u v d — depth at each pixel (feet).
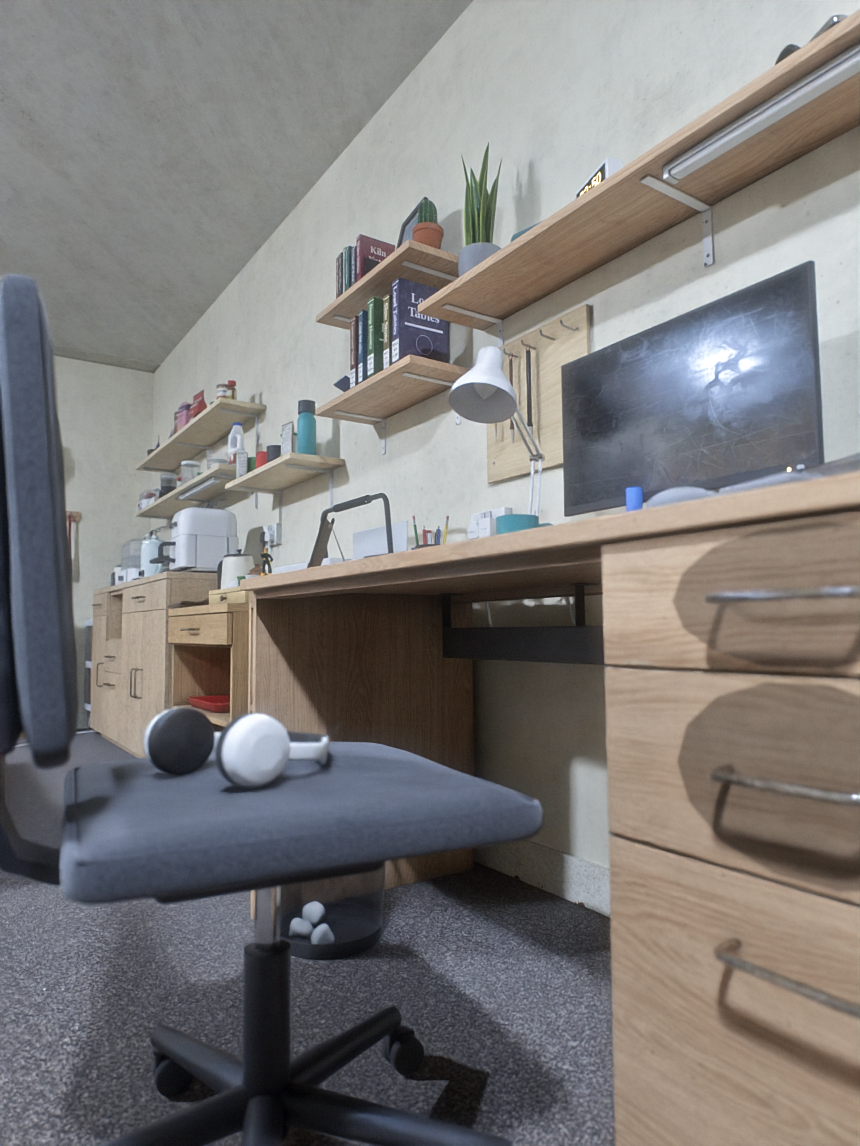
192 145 9.262
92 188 10.139
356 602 5.913
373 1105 2.637
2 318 1.927
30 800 9.123
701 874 2.190
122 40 7.598
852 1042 1.819
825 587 1.802
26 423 1.911
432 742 6.230
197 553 10.568
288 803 2.300
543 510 6.082
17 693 2.051
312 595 5.017
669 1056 2.259
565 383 5.063
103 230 11.204
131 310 14.004
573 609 5.759
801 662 1.961
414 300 6.911
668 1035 2.265
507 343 6.454
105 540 16.542
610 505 4.689
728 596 2.013
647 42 5.333
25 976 4.434
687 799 2.239
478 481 6.824
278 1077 2.647
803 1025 1.921
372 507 8.459
